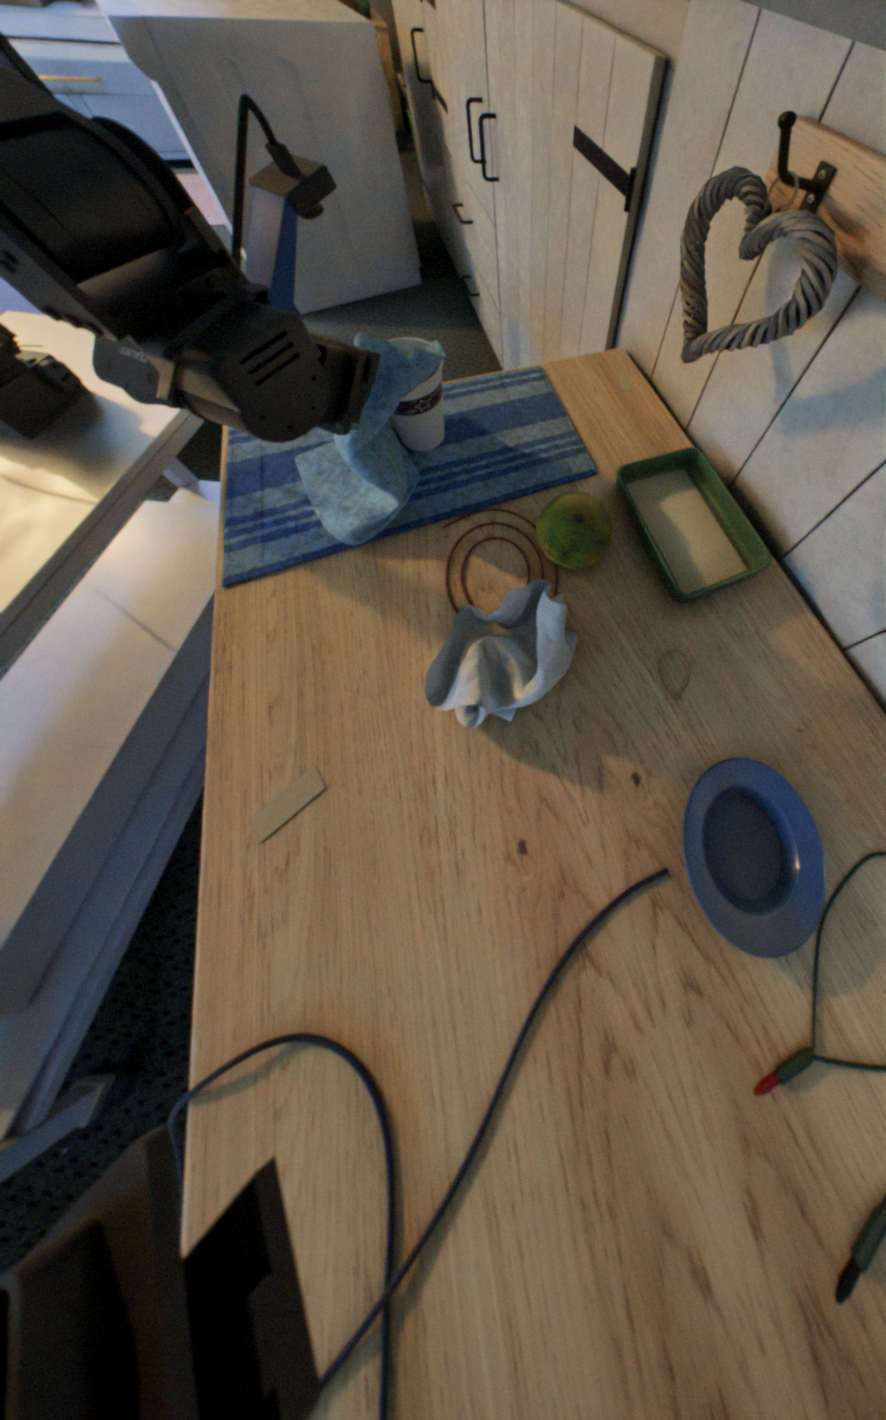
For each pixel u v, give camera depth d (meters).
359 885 0.303
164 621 0.761
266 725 0.350
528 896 0.310
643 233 0.598
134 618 0.758
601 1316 0.221
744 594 0.474
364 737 0.354
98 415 0.596
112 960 0.606
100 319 0.205
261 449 0.502
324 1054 0.259
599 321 0.771
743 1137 0.260
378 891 0.302
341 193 1.589
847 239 0.327
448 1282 0.222
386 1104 0.251
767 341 0.348
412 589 0.431
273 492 0.471
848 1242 0.243
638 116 0.526
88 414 0.595
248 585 0.413
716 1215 0.243
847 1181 0.255
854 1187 0.254
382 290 1.923
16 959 0.543
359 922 0.292
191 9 1.170
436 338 1.798
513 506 0.504
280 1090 0.249
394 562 0.445
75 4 1.983
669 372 0.628
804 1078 0.276
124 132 0.212
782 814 0.345
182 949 0.744
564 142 0.718
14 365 0.536
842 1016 0.295
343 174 1.555
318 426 0.348
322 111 1.409
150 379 0.248
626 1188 0.244
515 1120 0.253
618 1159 0.250
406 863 0.312
